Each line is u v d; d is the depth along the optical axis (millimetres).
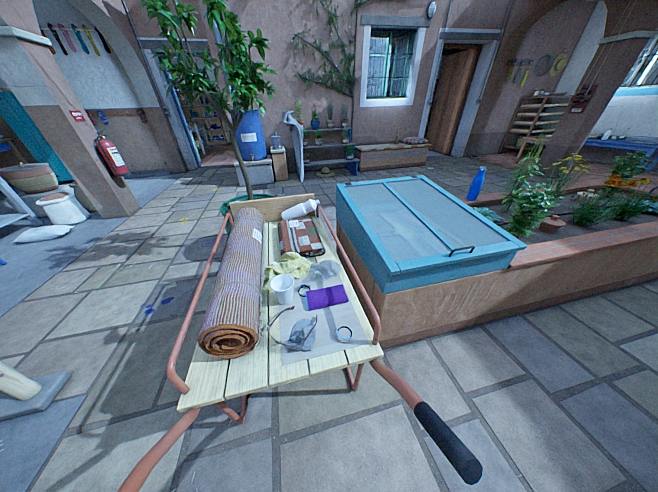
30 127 3521
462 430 854
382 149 4029
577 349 1114
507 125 4862
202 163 5357
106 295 1553
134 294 1552
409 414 906
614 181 1155
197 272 1747
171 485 757
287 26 3134
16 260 1969
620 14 2590
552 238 1228
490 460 781
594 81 2866
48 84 1971
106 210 2625
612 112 3928
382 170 4265
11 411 919
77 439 869
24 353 1198
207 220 2560
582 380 991
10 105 3339
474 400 937
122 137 4155
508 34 3759
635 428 845
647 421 862
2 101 3298
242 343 582
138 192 3547
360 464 782
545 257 1002
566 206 1578
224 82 3310
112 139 4137
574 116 3100
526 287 1131
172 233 2314
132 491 326
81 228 2483
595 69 2842
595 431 841
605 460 774
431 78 3960
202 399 537
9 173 2505
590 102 2929
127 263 1875
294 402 952
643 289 1442
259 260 858
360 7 3205
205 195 3325
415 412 387
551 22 3921
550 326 1230
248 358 621
